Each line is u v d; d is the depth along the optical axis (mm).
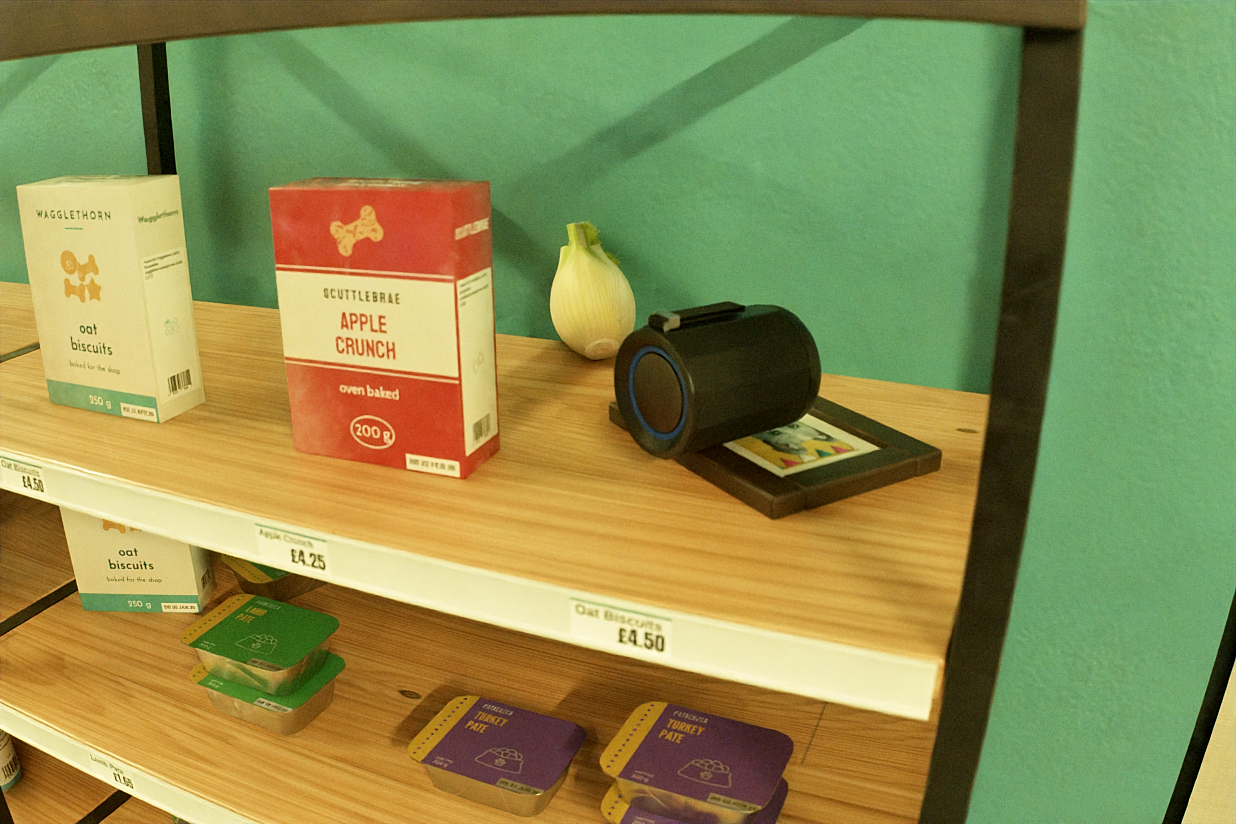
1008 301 410
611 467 702
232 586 1102
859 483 650
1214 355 787
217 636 862
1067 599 910
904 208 859
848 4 384
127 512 690
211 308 1131
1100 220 793
